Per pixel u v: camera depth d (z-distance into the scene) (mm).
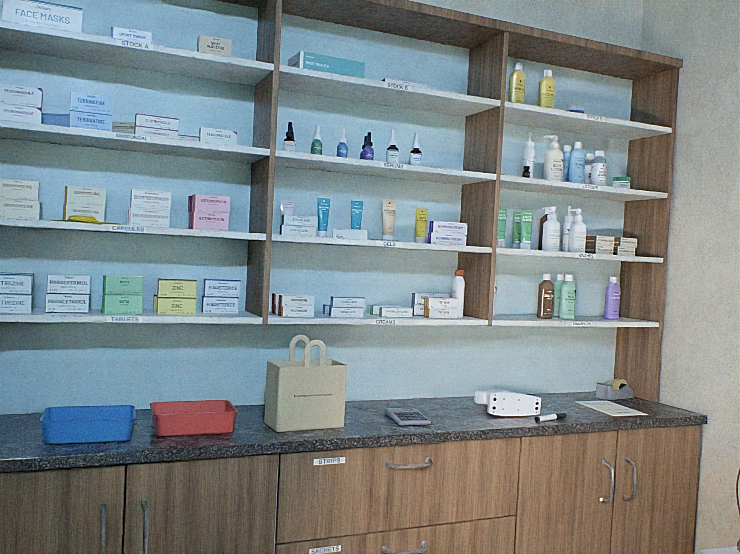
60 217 1962
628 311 2733
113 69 1996
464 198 2452
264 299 1988
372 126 2323
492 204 2287
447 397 2489
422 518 1996
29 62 1911
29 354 1950
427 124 2404
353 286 2327
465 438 2016
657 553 2369
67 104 1954
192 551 1739
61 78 1944
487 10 2496
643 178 2682
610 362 2785
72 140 1872
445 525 2028
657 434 2339
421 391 2451
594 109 2686
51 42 1799
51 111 1939
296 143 2223
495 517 2105
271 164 1975
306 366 1919
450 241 2274
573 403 2495
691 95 2545
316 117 2245
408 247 2160
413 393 2439
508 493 2111
